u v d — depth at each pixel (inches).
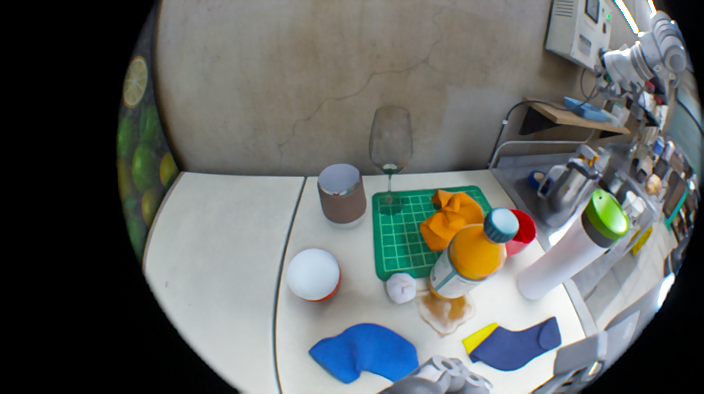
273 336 5.91
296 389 2.84
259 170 20.60
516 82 20.24
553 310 8.32
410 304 9.85
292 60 14.75
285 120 17.90
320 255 10.71
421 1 14.02
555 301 8.94
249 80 14.46
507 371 5.06
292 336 6.37
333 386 4.10
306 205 15.48
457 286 7.70
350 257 12.22
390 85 18.20
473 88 19.89
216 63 12.02
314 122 18.79
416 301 10.05
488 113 22.12
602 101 24.90
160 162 9.23
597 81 8.77
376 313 9.10
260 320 6.35
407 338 7.86
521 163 27.84
